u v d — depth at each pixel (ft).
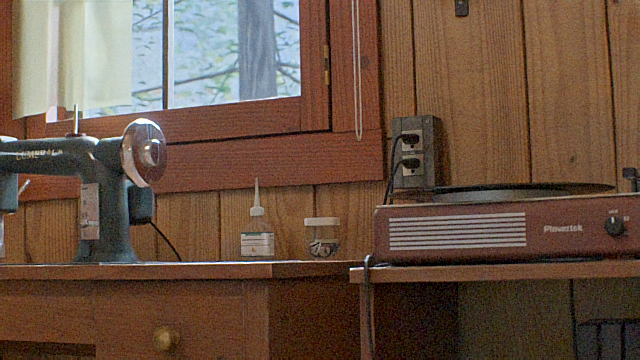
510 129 4.983
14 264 4.921
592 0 4.843
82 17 6.120
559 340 4.781
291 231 5.468
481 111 5.055
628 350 3.815
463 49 5.117
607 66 4.792
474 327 4.971
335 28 5.372
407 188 5.082
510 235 3.738
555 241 3.666
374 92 5.250
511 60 5.004
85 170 4.984
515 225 3.732
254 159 5.528
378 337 3.963
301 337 4.236
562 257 3.672
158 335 4.006
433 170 4.979
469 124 5.077
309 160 5.384
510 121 4.986
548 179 4.884
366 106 5.264
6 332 4.502
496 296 4.935
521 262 3.762
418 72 5.215
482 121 5.049
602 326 3.867
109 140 4.995
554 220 3.673
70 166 5.049
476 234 3.799
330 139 5.340
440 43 5.173
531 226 3.709
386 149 5.264
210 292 4.036
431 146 4.992
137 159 4.846
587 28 4.846
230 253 5.622
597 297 4.717
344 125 5.311
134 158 4.822
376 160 5.219
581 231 3.626
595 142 4.794
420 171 5.001
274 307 3.957
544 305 4.827
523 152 4.947
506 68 5.012
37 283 4.437
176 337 4.074
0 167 5.293
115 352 4.219
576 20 4.872
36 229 6.241
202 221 5.715
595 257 3.575
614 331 3.845
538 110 4.928
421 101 5.197
